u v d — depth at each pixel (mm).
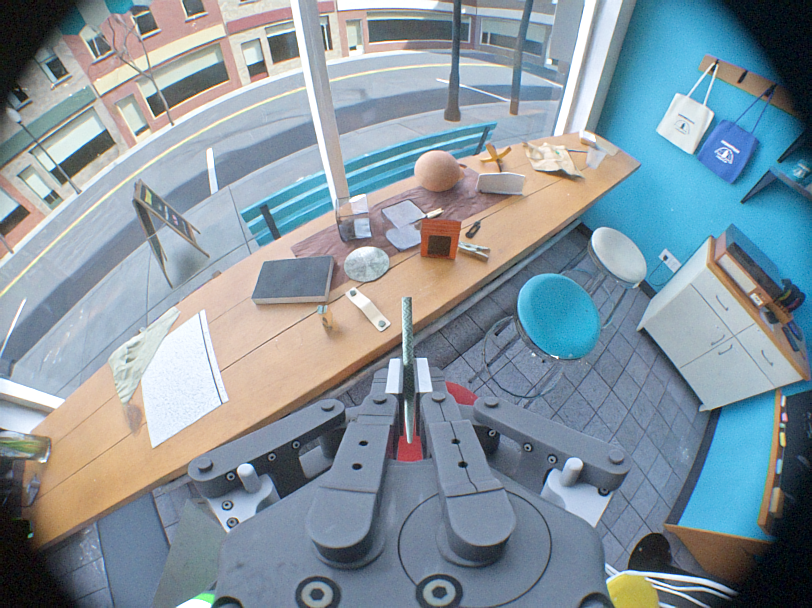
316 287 551
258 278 575
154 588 592
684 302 1008
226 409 433
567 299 855
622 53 791
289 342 511
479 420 85
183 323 541
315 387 463
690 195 946
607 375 1315
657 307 1286
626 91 943
